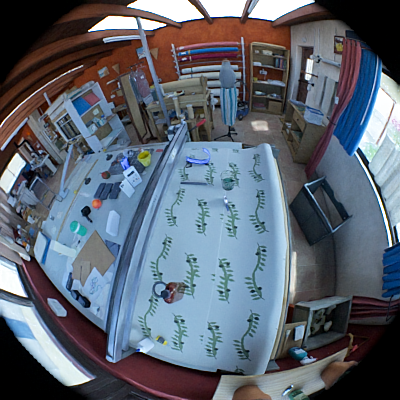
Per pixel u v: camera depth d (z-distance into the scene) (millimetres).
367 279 482
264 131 2557
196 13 968
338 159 1213
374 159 552
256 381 154
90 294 571
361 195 811
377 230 525
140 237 591
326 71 849
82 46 723
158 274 633
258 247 612
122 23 688
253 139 2436
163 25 1387
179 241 715
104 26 527
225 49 1892
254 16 924
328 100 1042
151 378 234
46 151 3090
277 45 1422
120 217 850
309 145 1645
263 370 238
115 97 3348
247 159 944
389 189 389
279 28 1060
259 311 440
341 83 568
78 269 658
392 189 352
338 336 305
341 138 961
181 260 660
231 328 444
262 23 1096
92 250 735
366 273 527
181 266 643
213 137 2601
